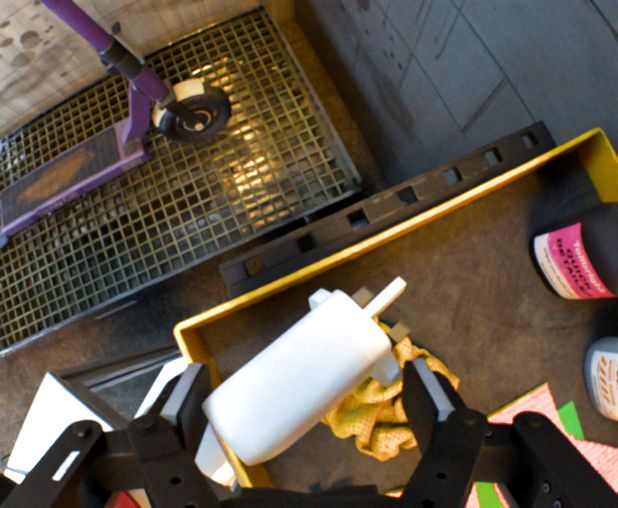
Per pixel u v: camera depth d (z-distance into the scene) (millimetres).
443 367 322
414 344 352
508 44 459
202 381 127
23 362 1217
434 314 357
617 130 343
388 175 1264
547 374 340
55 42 1002
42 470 68
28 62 1006
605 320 348
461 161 355
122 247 1252
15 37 888
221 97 986
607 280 257
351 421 316
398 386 314
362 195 1309
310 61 1416
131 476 88
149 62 1201
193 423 112
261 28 1306
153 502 70
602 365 305
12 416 1172
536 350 346
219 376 351
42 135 1248
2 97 1063
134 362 738
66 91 1229
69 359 1219
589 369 325
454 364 347
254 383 121
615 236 238
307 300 363
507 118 542
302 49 1428
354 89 1197
